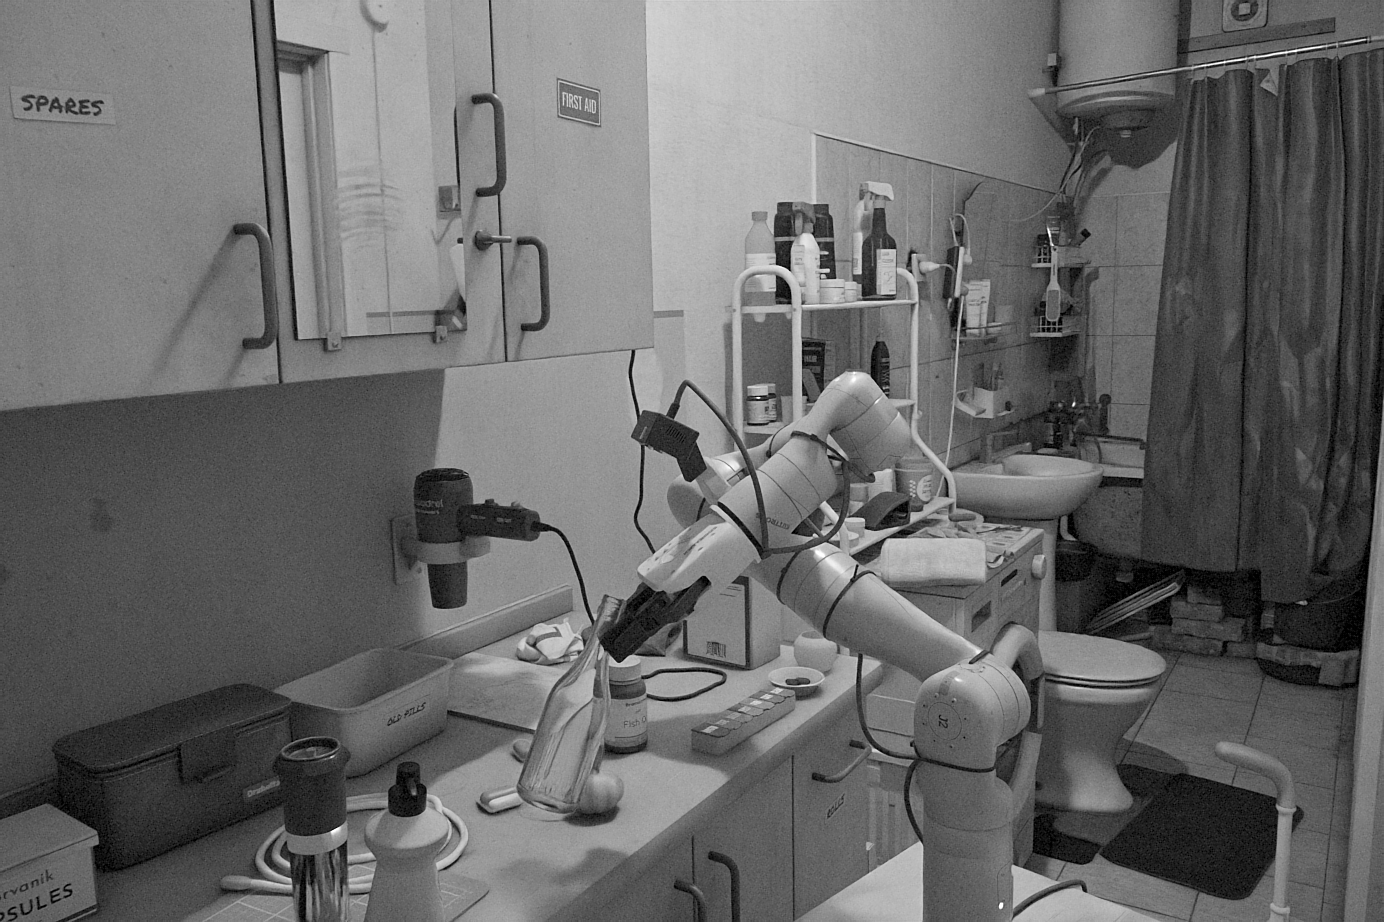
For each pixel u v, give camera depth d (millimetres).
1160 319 4112
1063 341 4633
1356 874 2075
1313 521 3787
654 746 1372
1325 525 3854
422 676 1377
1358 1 4292
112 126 842
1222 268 3946
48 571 1196
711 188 2314
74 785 1110
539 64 1255
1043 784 3098
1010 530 2662
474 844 1137
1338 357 3812
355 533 1555
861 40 2910
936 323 3495
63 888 996
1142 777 3233
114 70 841
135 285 865
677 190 2205
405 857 886
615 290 1404
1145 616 4695
